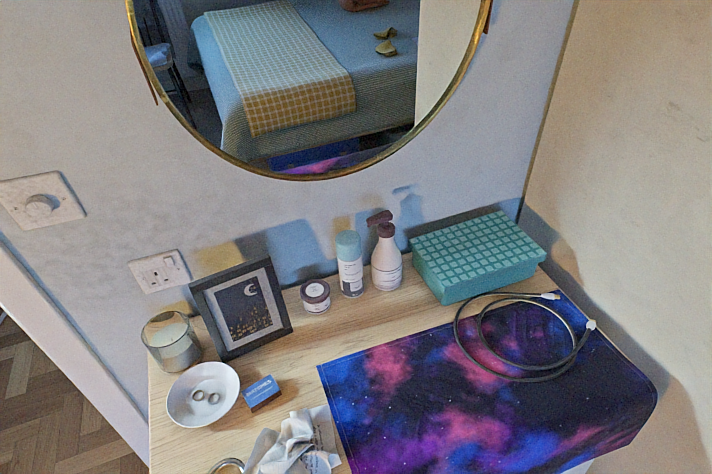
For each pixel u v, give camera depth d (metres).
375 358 0.857
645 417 0.818
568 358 0.823
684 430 0.836
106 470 1.730
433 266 0.919
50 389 1.984
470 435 0.743
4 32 0.587
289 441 0.717
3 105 0.634
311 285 0.938
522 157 0.993
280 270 0.981
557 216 0.967
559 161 0.917
